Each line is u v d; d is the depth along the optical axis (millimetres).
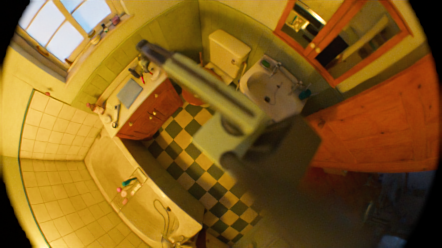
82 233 368
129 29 682
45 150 417
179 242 807
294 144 387
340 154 840
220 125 597
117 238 640
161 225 1169
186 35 1227
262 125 605
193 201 1334
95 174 982
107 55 676
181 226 939
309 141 391
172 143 1644
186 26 1116
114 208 910
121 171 1377
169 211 1311
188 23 1099
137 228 905
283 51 845
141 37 822
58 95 440
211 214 1467
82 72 562
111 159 1347
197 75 446
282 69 969
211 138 584
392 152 308
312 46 507
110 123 871
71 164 764
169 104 1386
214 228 1420
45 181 318
